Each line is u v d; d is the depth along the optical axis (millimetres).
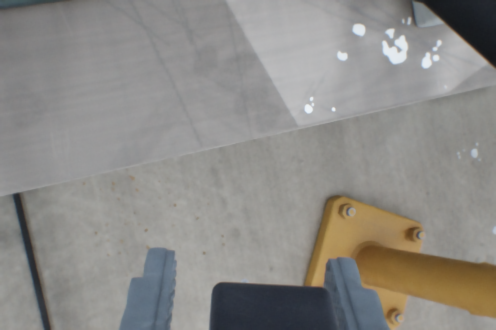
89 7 440
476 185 1680
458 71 545
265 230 1476
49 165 431
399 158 1599
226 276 1444
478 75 552
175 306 1404
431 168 1631
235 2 476
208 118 469
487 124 1691
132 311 247
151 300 254
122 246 1364
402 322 1603
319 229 1523
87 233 1339
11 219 1288
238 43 477
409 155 1609
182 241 1409
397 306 1558
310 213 1515
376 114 1576
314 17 498
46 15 430
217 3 471
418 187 1618
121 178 1363
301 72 495
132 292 258
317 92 500
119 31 447
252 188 1465
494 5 178
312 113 498
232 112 476
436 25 537
